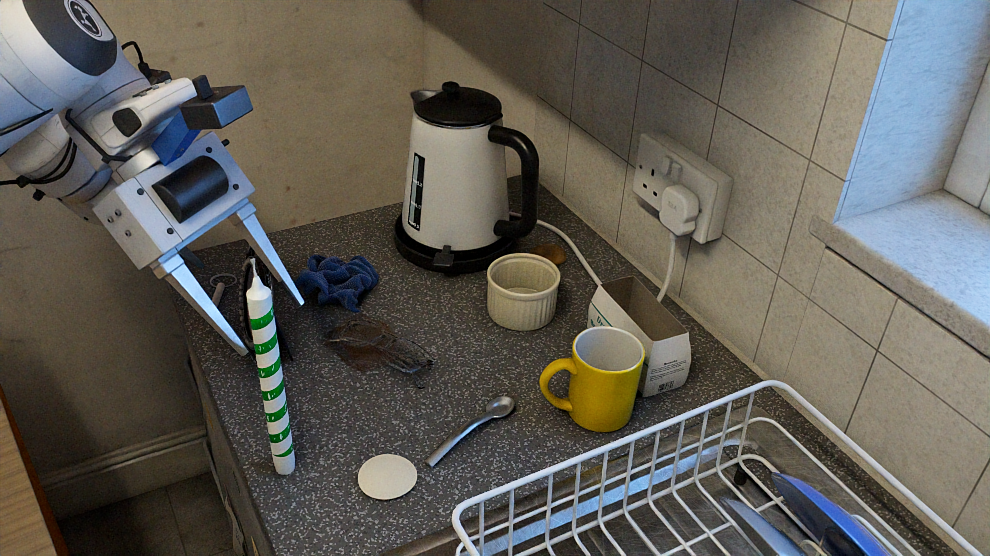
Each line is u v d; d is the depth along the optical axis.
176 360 1.871
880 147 0.872
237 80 1.603
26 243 1.569
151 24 1.473
